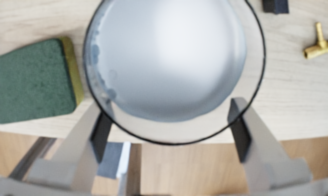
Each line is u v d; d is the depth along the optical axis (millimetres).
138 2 105
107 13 106
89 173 87
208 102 124
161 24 110
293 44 197
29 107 168
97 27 107
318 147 1314
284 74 206
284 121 224
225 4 107
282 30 192
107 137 112
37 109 169
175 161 1240
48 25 178
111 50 112
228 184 1331
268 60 201
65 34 182
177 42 113
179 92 122
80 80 193
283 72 206
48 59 157
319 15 187
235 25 110
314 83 212
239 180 1328
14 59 154
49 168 69
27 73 159
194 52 115
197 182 1303
